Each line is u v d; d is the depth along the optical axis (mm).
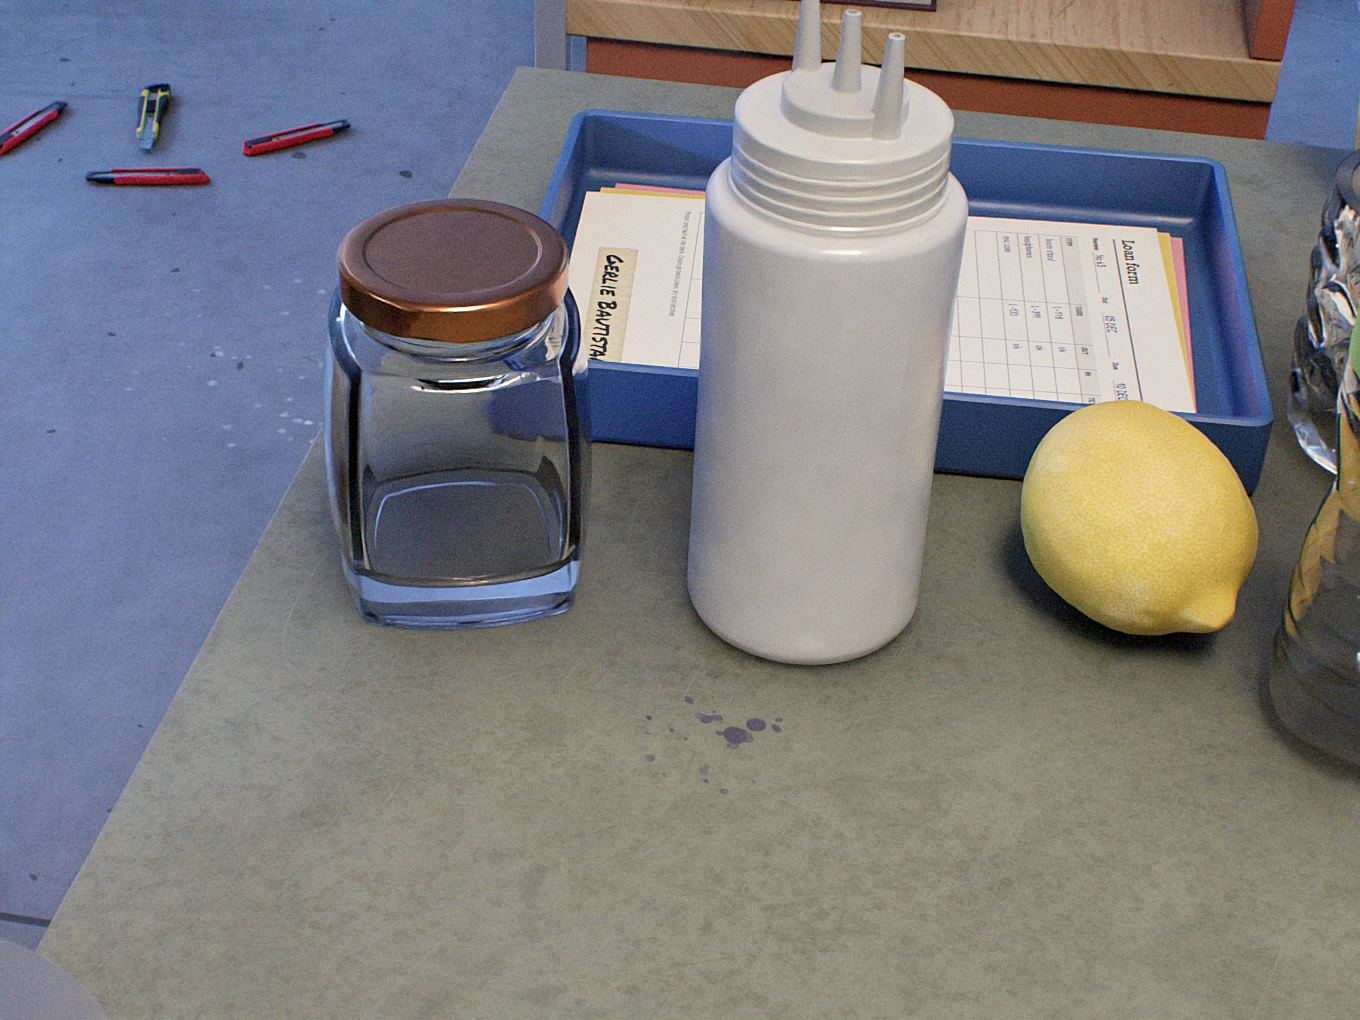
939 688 588
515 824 541
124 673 1953
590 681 586
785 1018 493
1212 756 568
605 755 563
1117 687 590
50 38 3064
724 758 563
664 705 579
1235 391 696
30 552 2095
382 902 519
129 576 2069
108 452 2236
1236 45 1040
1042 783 558
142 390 2332
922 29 1047
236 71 2991
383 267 561
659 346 713
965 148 794
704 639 602
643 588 620
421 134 2848
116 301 2482
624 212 787
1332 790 559
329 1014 490
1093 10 1070
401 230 577
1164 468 577
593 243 768
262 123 2862
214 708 574
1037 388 698
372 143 2823
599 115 804
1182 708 584
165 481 2197
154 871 525
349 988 497
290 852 531
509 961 505
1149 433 584
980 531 647
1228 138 867
